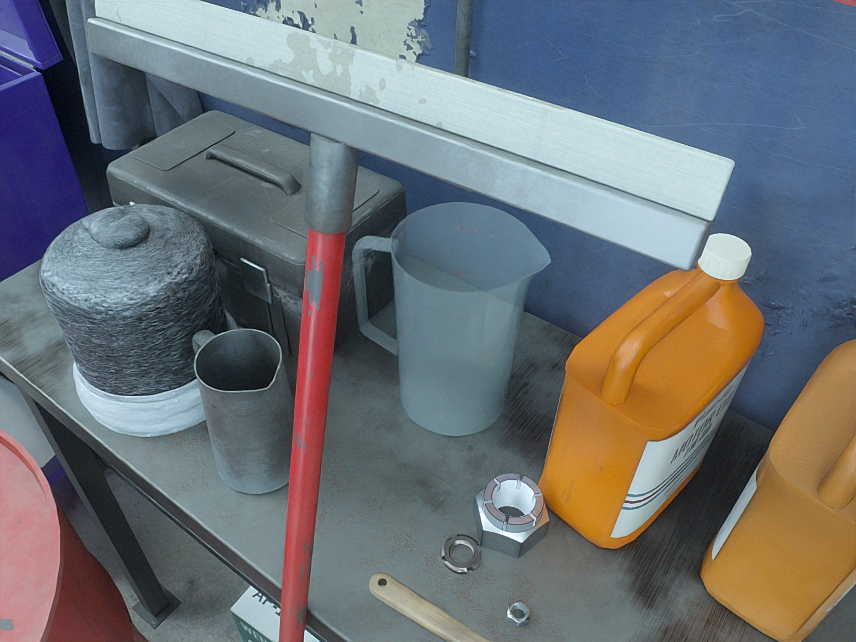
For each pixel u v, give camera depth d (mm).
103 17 507
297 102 431
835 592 591
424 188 1023
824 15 605
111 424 824
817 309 761
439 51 874
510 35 803
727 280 642
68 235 763
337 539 744
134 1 484
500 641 670
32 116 1248
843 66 618
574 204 362
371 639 669
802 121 665
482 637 637
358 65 408
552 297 990
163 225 775
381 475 803
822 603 610
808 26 617
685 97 722
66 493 1821
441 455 825
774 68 654
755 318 666
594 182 360
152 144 965
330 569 720
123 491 1831
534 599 701
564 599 701
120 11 495
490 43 824
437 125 395
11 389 1369
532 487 736
